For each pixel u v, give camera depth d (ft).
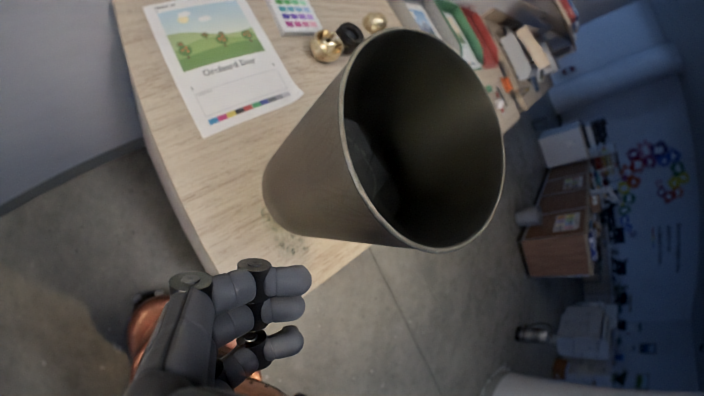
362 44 0.578
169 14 1.177
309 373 4.172
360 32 1.821
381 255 5.532
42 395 1.769
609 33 15.667
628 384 16.703
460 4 3.550
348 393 4.506
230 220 1.262
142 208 3.203
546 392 5.851
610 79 16.022
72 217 2.585
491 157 0.990
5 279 1.834
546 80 7.478
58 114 1.561
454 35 2.932
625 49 15.197
